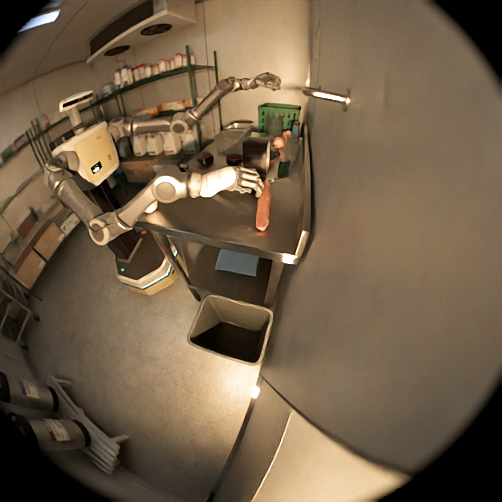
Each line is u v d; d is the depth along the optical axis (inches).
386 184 4.00
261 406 19.77
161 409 26.19
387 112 3.53
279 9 25.71
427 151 2.07
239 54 43.23
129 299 47.75
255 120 62.66
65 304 42.98
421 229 2.37
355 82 5.87
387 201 3.92
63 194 16.85
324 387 4.28
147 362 34.95
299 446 4.35
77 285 49.42
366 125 5.33
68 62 29.25
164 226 21.39
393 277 3.11
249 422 23.37
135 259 46.57
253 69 46.96
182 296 49.28
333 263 8.15
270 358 22.90
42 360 24.07
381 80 3.37
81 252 61.06
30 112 26.56
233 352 38.15
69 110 16.17
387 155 3.89
